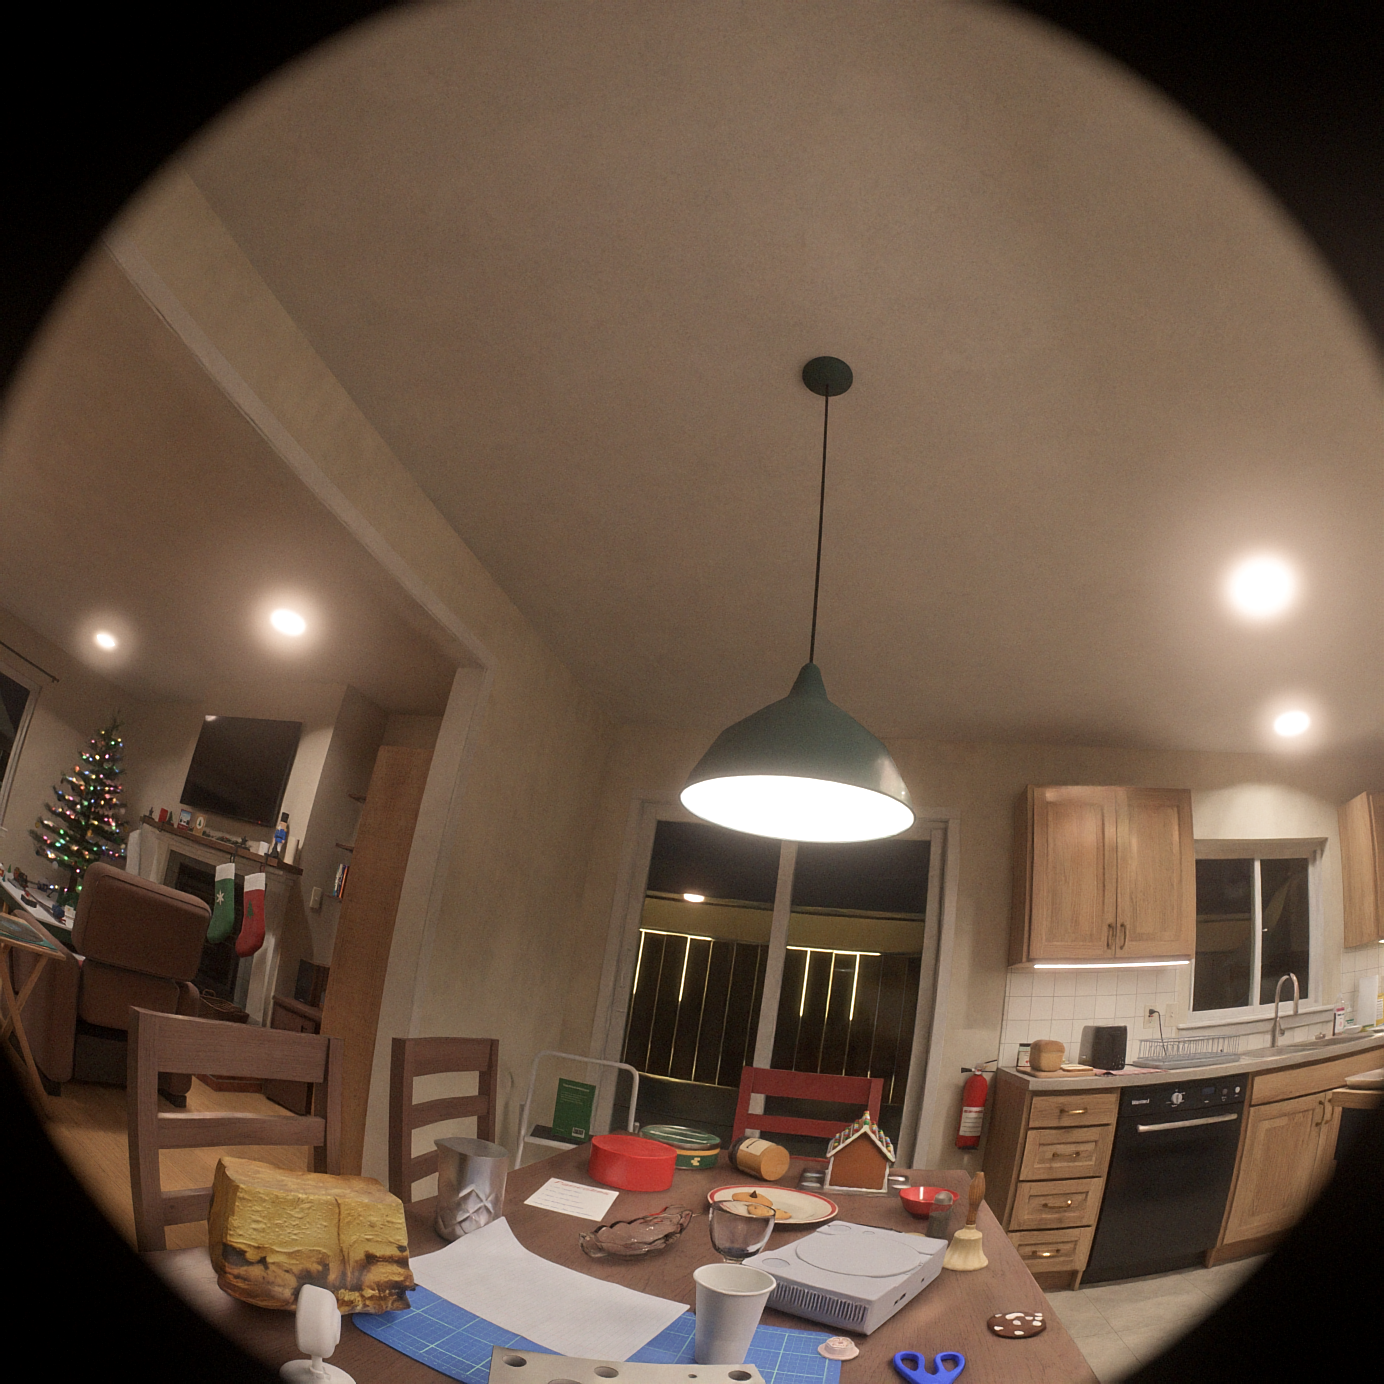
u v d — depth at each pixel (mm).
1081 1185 1786
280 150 838
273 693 3830
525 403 1613
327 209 1014
